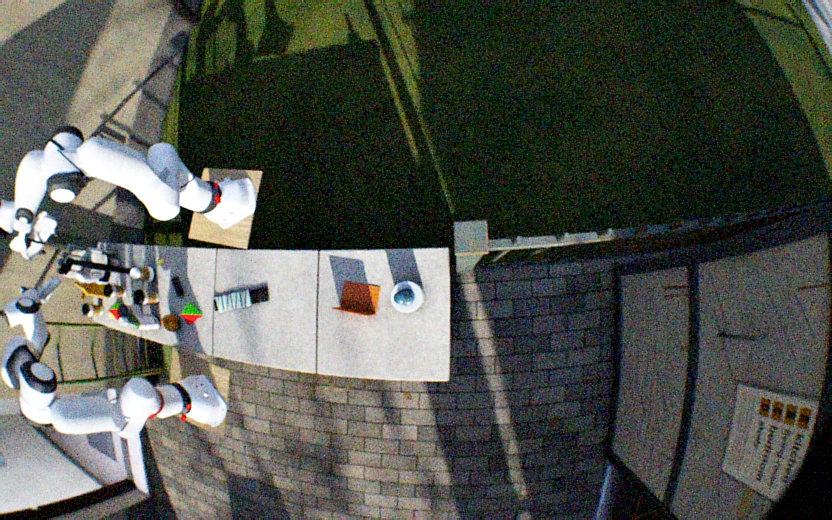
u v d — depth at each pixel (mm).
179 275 1275
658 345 1039
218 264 1243
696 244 1272
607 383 1407
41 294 916
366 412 1691
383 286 1077
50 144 682
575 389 1452
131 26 2259
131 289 1324
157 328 1213
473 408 1567
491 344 1650
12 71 1278
